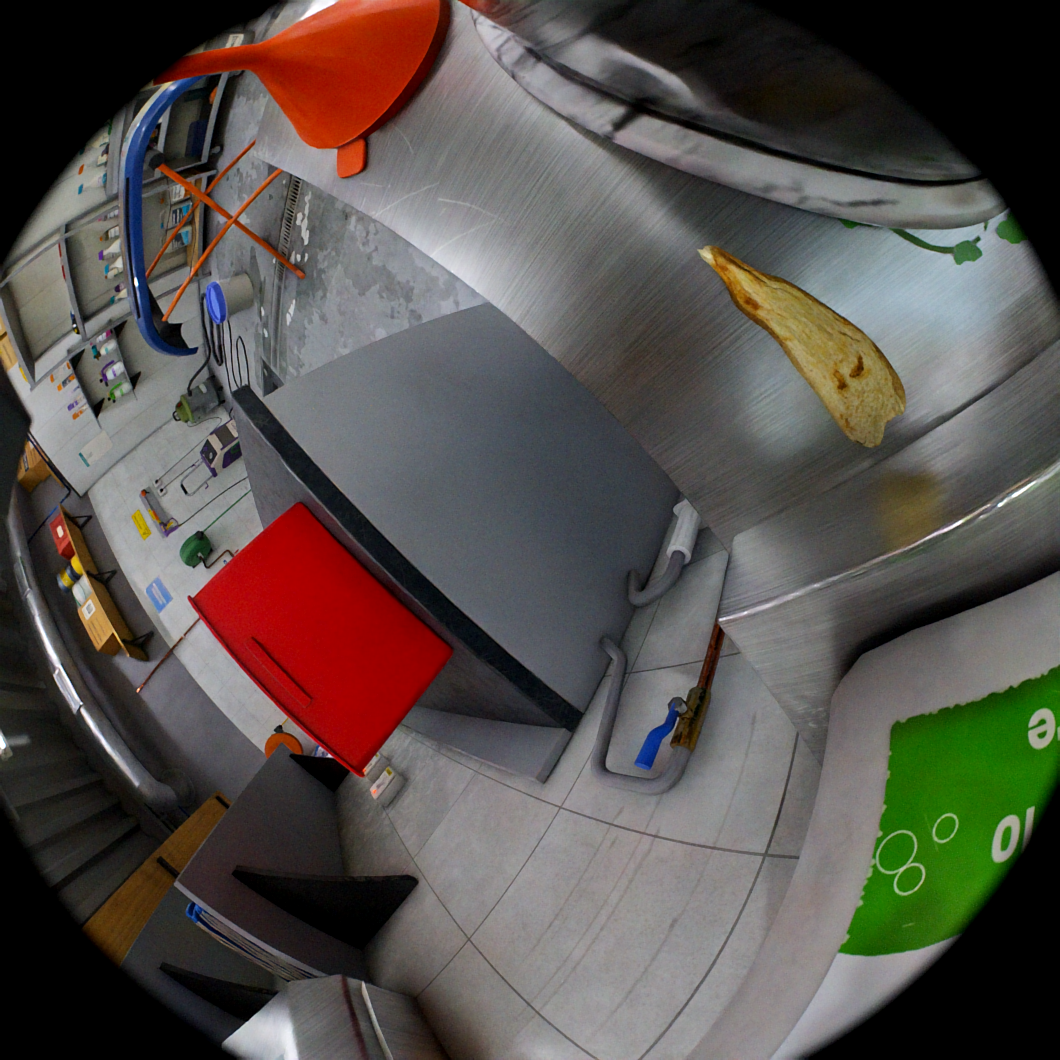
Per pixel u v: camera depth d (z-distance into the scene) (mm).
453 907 283
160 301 1555
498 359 642
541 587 503
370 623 405
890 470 79
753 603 106
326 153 98
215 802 1359
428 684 412
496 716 587
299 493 411
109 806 977
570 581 532
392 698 381
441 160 92
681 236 82
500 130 75
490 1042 84
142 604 2078
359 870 478
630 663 479
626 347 121
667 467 145
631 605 577
